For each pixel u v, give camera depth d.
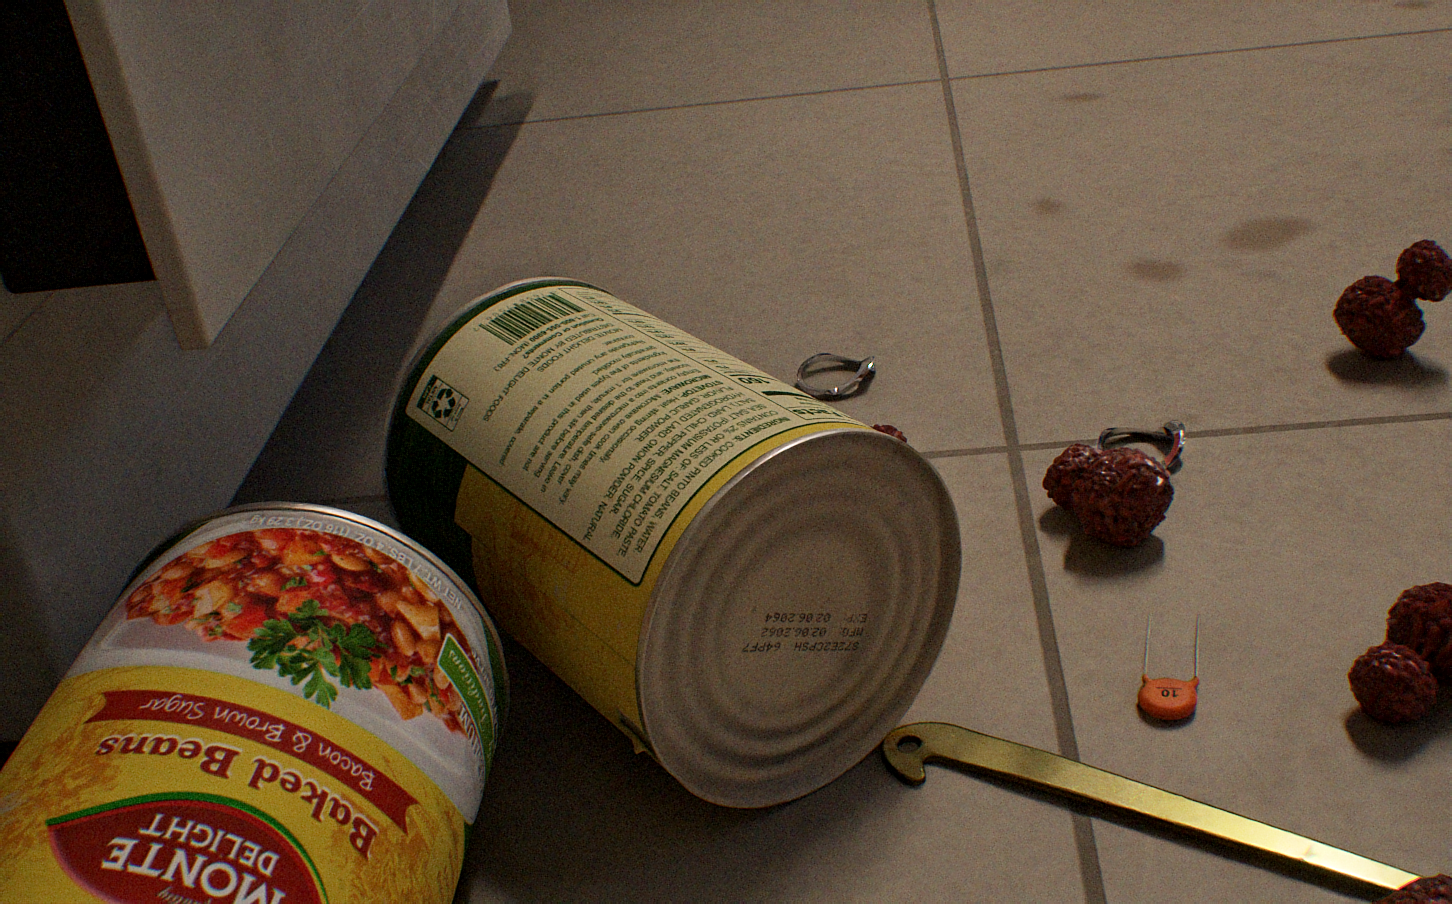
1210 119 0.592
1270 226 0.506
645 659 0.276
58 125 0.268
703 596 0.279
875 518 0.297
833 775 0.314
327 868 0.223
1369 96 0.593
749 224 0.560
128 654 0.249
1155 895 0.279
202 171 0.276
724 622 0.284
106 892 0.204
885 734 0.318
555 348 0.321
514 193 0.615
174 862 0.210
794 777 0.310
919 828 0.300
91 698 0.241
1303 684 0.321
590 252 0.556
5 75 0.264
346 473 0.443
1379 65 0.620
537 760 0.330
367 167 0.520
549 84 0.730
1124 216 0.527
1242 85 0.619
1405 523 0.363
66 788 0.221
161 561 0.276
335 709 0.244
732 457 0.276
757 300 0.506
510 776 0.326
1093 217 0.529
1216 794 0.298
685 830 0.307
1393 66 0.617
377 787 0.240
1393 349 0.418
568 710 0.342
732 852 0.300
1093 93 0.632
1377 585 0.345
